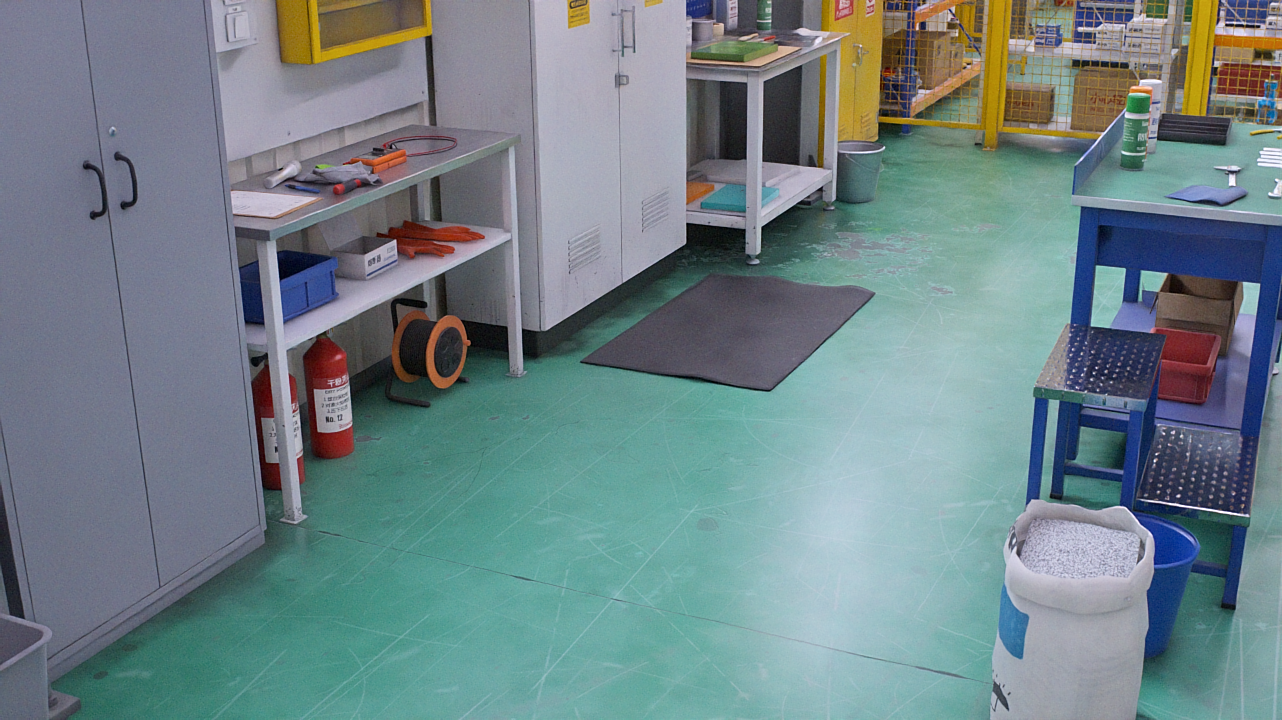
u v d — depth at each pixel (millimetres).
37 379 3155
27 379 3130
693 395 4907
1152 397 3942
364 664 3387
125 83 3263
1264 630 3469
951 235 6675
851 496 4178
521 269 5162
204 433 3663
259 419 4195
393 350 4831
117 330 3348
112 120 3244
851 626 3518
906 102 8648
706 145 7267
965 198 7294
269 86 4330
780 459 4420
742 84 7353
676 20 5815
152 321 3445
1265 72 9019
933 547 3885
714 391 4938
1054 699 2887
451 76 5037
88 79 3165
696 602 3634
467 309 5316
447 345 4857
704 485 4258
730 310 5705
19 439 3133
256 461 3862
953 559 3822
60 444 3240
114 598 3457
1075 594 2807
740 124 7425
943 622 3529
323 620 3574
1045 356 5208
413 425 4698
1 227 3012
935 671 3330
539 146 4977
